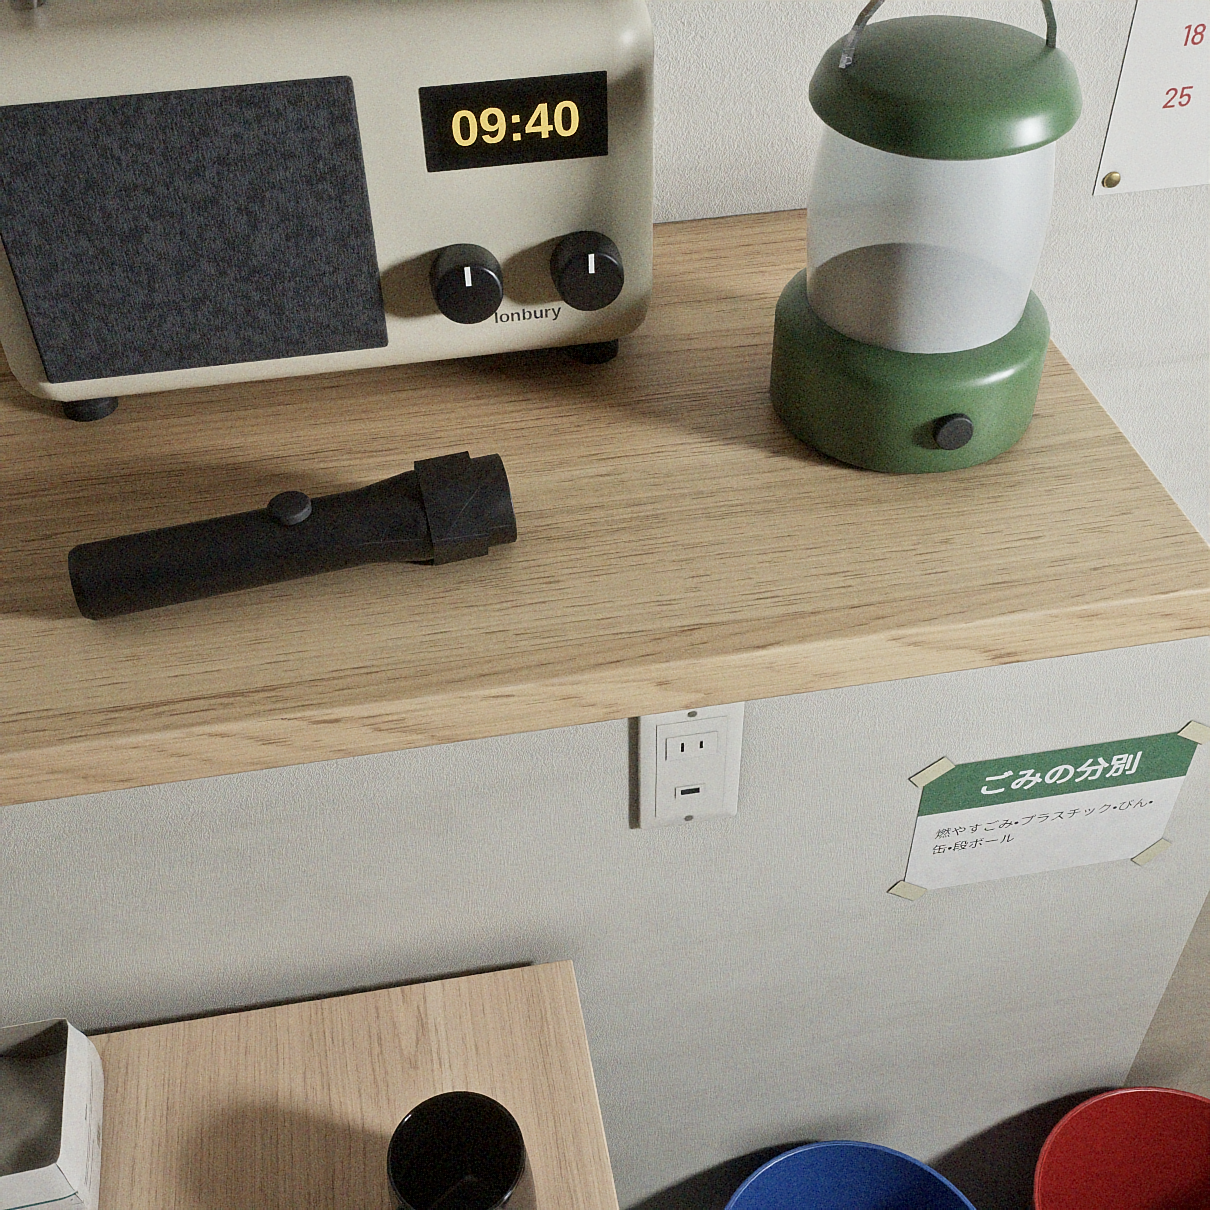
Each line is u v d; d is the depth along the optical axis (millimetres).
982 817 1071
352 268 542
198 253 527
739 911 1100
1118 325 788
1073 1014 1298
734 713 937
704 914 1095
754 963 1152
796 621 487
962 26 495
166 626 492
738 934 1121
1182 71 692
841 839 1061
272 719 460
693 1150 1348
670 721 932
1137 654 978
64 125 488
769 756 983
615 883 1049
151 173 505
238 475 555
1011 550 512
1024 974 1236
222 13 493
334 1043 1020
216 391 598
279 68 492
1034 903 1164
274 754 470
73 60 482
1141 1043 1358
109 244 519
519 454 561
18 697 469
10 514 540
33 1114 952
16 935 973
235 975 1045
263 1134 971
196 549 483
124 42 484
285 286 542
